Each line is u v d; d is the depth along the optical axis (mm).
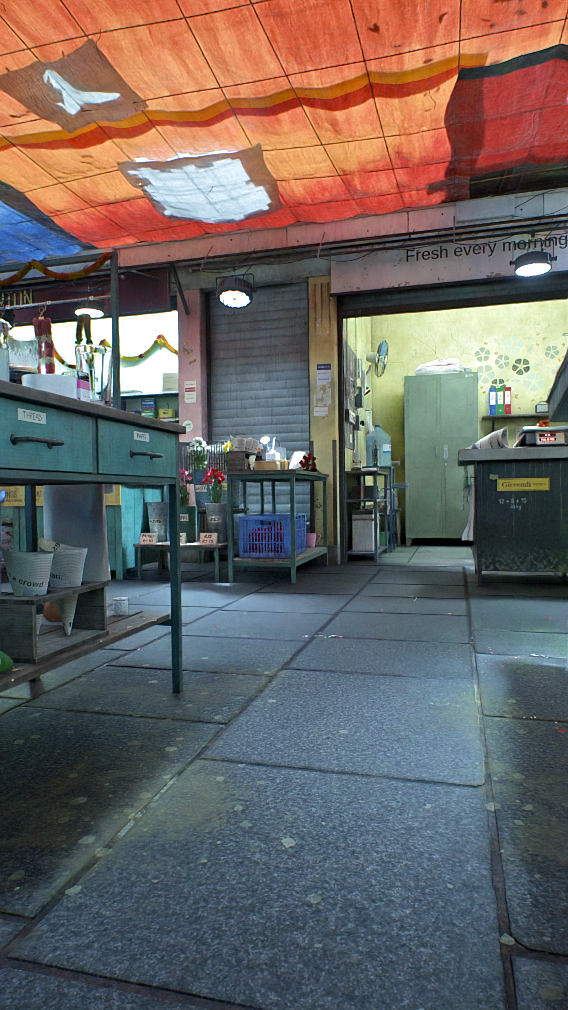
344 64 2975
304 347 5488
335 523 5287
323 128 3484
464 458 3902
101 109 3344
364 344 6989
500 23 2742
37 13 2691
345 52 2916
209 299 5679
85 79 3033
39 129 3535
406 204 4664
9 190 4216
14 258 5537
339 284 5198
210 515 4463
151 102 3322
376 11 2653
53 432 1302
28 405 1226
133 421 1593
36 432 1249
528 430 3872
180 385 5623
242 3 2648
